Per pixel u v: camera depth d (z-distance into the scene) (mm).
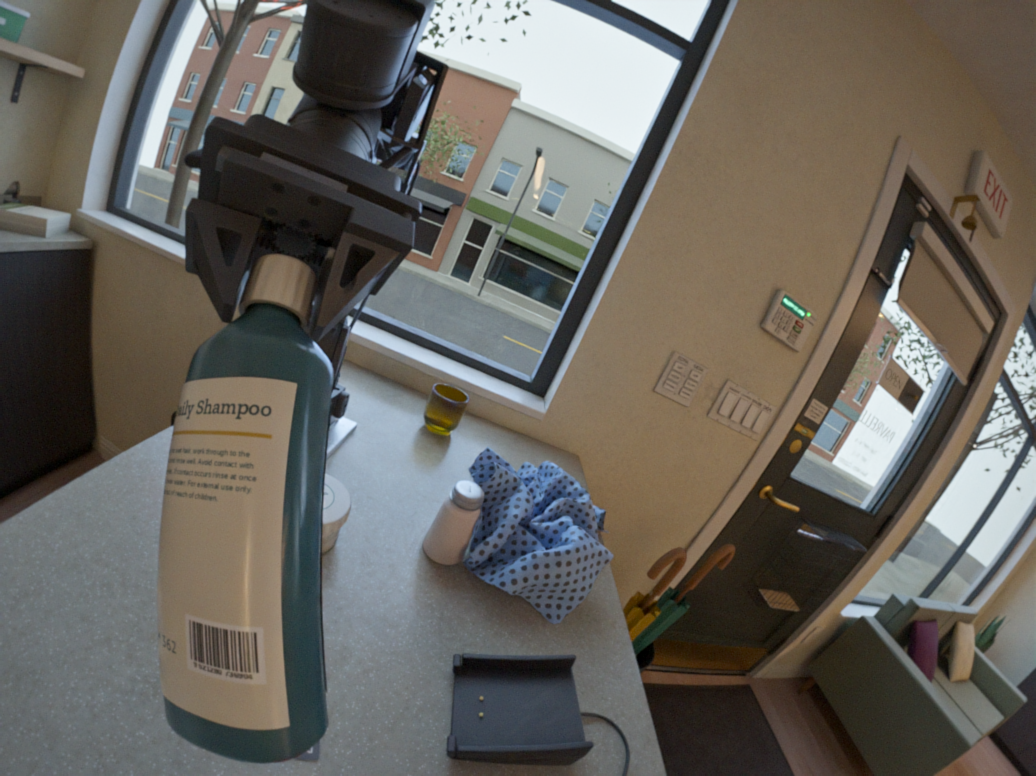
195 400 98
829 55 594
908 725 728
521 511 438
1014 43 337
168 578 78
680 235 764
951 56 532
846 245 762
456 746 211
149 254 719
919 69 569
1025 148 560
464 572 412
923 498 1068
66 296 632
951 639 1271
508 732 229
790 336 814
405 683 253
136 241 684
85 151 586
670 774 831
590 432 910
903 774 618
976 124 600
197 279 754
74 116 538
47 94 441
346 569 337
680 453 936
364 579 337
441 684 266
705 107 666
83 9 385
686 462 946
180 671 67
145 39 546
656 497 979
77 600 144
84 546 179
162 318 780
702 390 882
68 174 599
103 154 634
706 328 832
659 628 887
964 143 629
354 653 257
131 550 209
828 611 1229
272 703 72
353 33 111
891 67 582
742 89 646
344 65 124
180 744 120
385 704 227
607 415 896
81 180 615
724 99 657
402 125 208
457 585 388
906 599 1171
